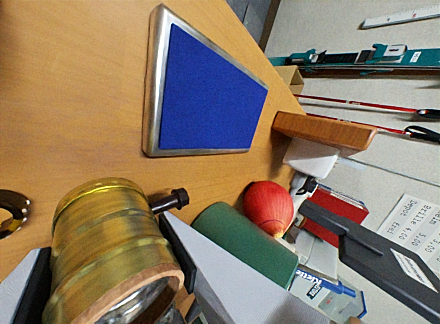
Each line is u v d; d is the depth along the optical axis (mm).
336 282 103
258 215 164
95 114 59
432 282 294
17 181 51
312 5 1000
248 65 110
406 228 716
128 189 60
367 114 821
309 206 466
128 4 52
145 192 93
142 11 55
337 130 134
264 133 178
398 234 737
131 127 71
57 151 55
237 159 158
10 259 58
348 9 859
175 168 103
